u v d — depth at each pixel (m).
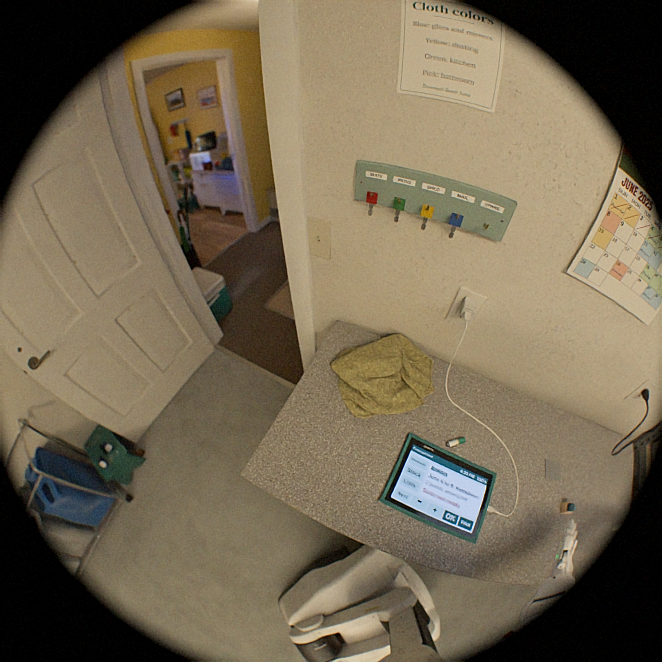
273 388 1.621
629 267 0.253
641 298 0.259
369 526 0.440
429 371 0.674
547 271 0.389
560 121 0.200
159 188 1.602
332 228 0.587
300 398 0.635
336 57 0.291
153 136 1.311
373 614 0.504
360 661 0.431
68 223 0.623
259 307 2.101
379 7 0.188
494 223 0.380
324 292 0.775
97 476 1.020
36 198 0.440
